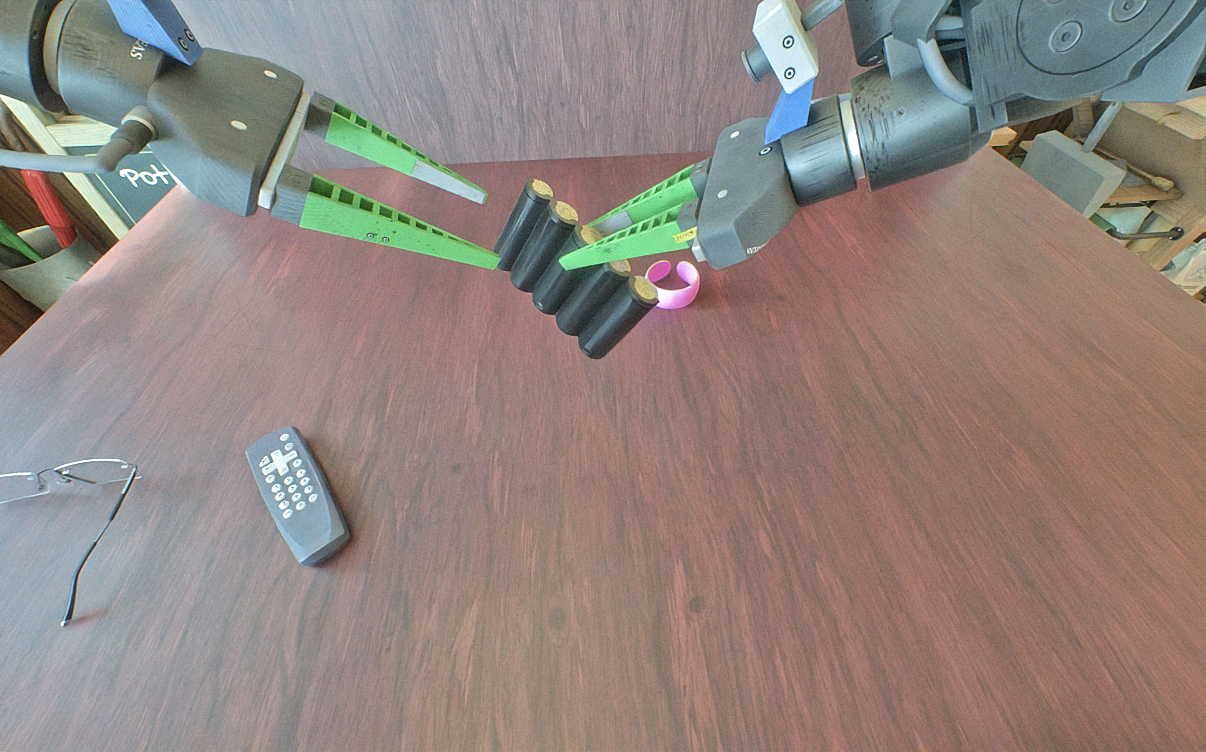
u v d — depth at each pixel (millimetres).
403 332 579
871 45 222
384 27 700
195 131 197
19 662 353
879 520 419
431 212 758
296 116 267
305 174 228
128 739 323
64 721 330
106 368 545
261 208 770
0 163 176
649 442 474
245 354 557
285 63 724
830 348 555
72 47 191
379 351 559
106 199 1183
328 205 227
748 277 643
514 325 586
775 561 397
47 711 333
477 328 583
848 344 559
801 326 580
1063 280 633
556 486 443
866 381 522
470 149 848
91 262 1330
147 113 200
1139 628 362
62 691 341
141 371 541
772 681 341
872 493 436
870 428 482
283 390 521
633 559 399
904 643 356
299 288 636
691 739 320
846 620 367
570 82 778
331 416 498
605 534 413
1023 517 420
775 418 491
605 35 731
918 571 390
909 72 213
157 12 200
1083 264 655
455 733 323
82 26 192
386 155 309
